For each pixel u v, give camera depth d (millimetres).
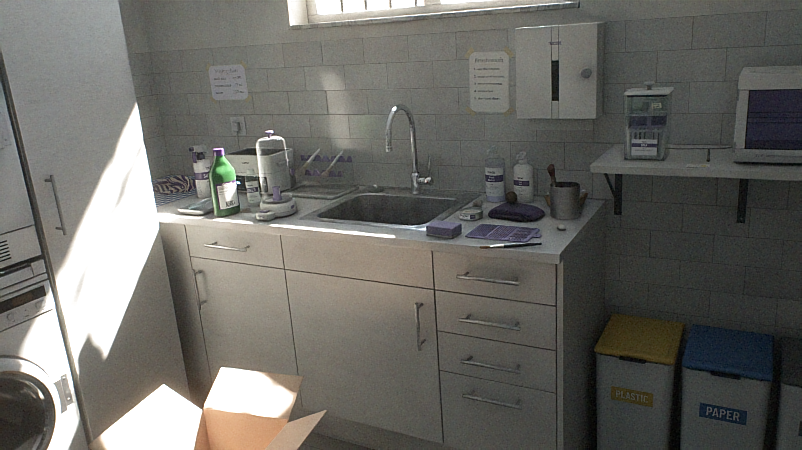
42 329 2169
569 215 2138
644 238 2315
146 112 3198
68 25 2161
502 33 2347
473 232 2060
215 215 2485
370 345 2310
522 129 2413
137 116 2425
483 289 2031
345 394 2435
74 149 2214
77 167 2229
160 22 3110
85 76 2229
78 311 2274
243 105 3004
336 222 2293
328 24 2659
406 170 2694
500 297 2011
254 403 2016
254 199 2579
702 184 2175
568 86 2179
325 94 2776
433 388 2232
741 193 2000
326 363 2436
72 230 2231
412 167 2582
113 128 2340
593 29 2092
